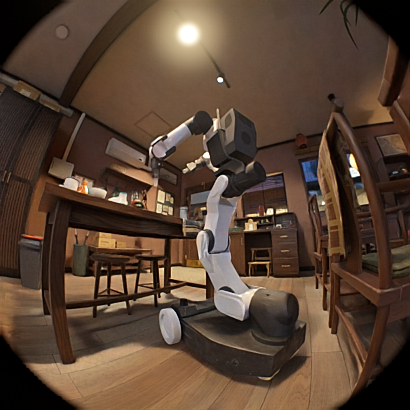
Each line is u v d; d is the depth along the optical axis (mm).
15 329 267
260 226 3047
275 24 1035
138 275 1296
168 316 661
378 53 814
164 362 477
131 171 3095
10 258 808
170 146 844
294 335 437
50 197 445
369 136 2158
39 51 818
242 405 241
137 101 2166
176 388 327
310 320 754
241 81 1882
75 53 1128
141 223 829
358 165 297
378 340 149
